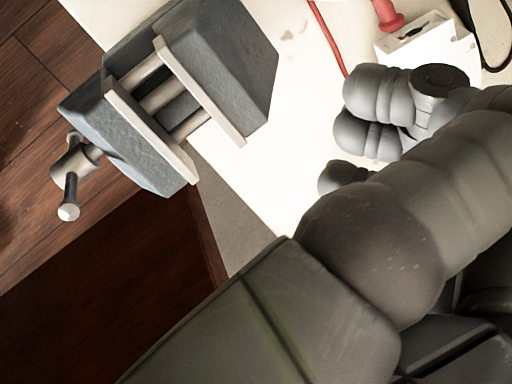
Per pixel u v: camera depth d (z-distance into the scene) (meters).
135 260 0.982
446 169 0.067
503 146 0.067
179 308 0.818
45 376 0.885
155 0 0.267
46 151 1.058
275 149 0.337
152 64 0.238
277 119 0.326
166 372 0.061
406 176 0.069
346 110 0.138
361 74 0.119
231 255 0.800
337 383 0.057
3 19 0.896
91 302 0.967
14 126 1.009
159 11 0.261
